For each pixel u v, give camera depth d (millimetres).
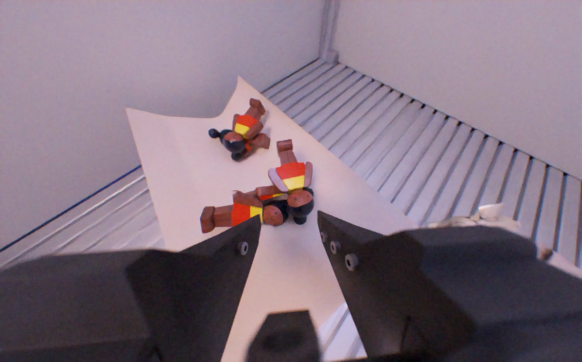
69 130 221
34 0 155
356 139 365
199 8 242
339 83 468
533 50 272
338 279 79
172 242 146
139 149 187
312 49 470
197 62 282
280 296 136
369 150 366
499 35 284
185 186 187
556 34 250
